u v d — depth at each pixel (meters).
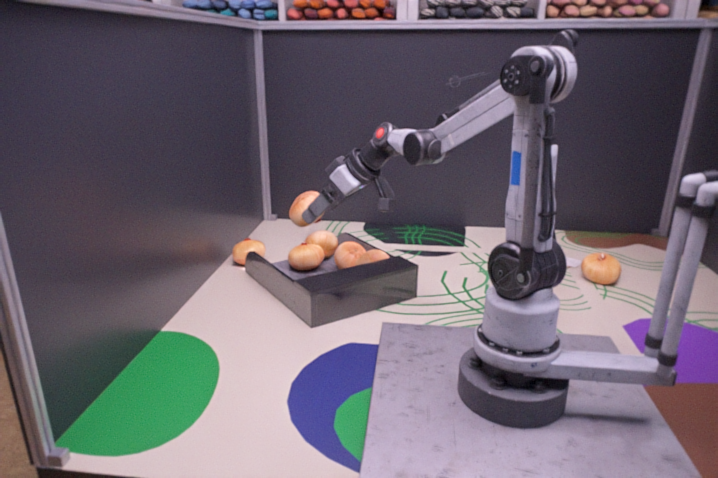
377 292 1.102
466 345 0.954
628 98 1.457
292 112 1.591
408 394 0.819
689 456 0.714
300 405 0.816
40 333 0.698
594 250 1.447
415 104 1.536
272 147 1.636
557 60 0.642
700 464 0.700
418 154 0.863
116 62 0.841
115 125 0.847
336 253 1.258
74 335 0.768
